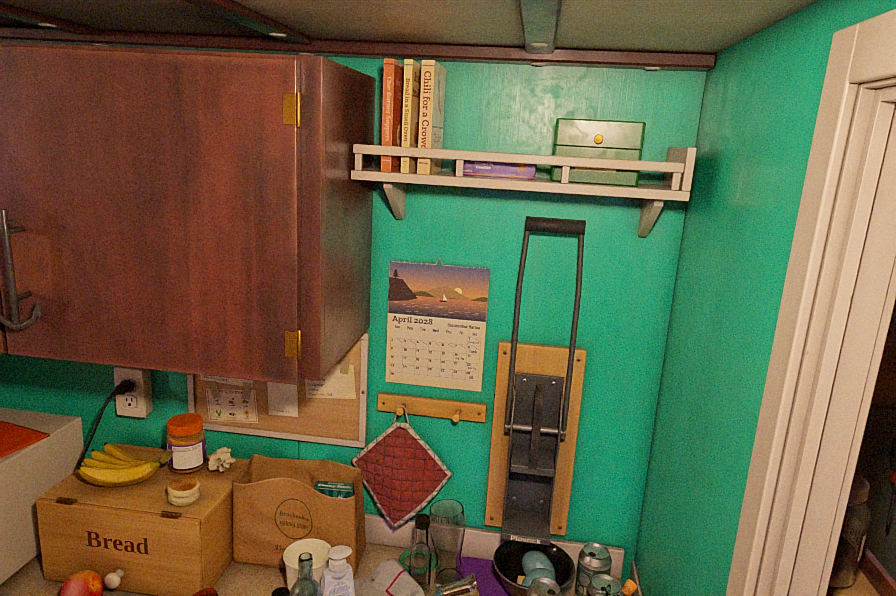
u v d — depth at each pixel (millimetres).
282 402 1430
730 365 881
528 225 1194
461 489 1429
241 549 1377
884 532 1298
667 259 1245
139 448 1481
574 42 1065
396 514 1394
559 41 1063
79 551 1277
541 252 1277
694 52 1101
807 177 655
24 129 1006
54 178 1019
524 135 1228
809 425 655
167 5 944
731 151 964
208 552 1277
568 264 1275
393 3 834
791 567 695
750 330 816
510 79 1207
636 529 1391
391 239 1315
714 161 1052
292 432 1445
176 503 1262
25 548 1327
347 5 864
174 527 1230
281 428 1447
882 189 604
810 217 640
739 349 850
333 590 1197
